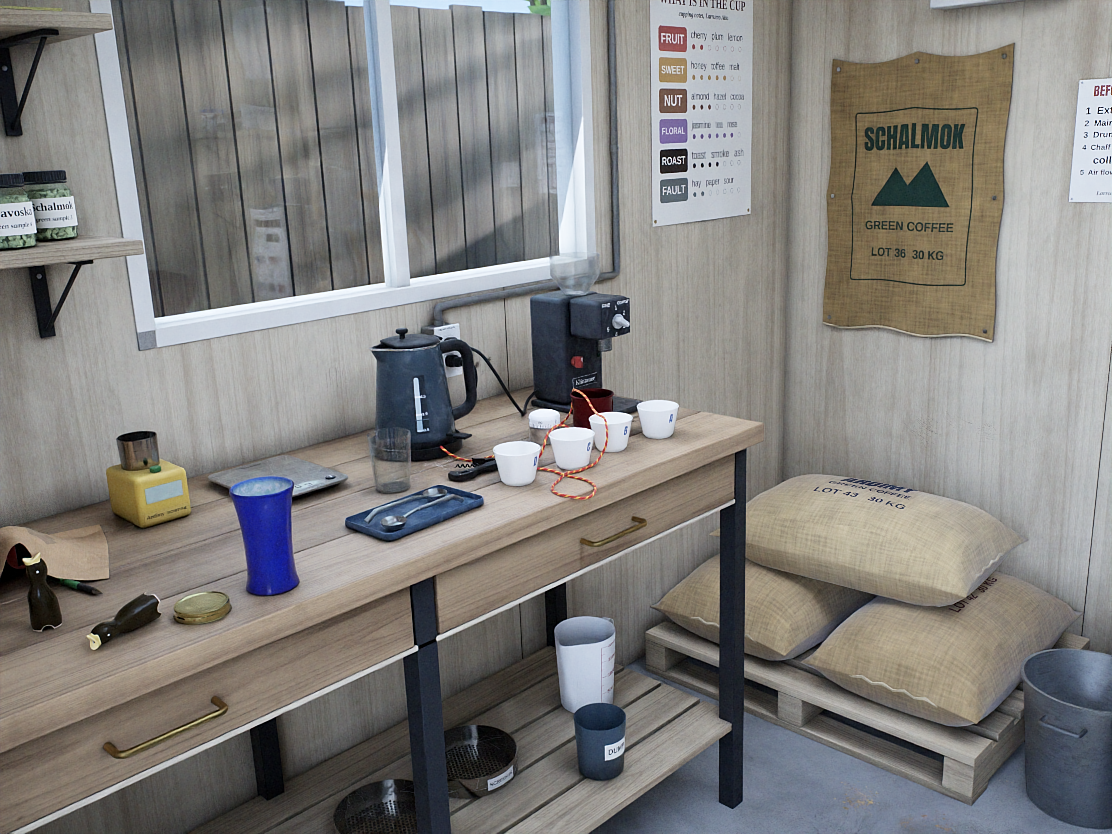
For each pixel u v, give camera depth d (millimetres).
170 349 1872
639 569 2978
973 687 2358
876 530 2601
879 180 3000
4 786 1170
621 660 2985
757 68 3008
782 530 2751
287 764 2200
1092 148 2596
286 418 2066
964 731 2402
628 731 2284
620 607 2942
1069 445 2792
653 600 3051
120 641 1296
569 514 1747
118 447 1700
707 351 3049
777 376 3345
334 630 1467
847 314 3162
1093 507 2783
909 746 2563
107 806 1923
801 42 3089
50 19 1428
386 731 2322
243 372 1983
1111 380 2684
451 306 2293
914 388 3070
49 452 1748
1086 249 2659
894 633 2505
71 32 1503
